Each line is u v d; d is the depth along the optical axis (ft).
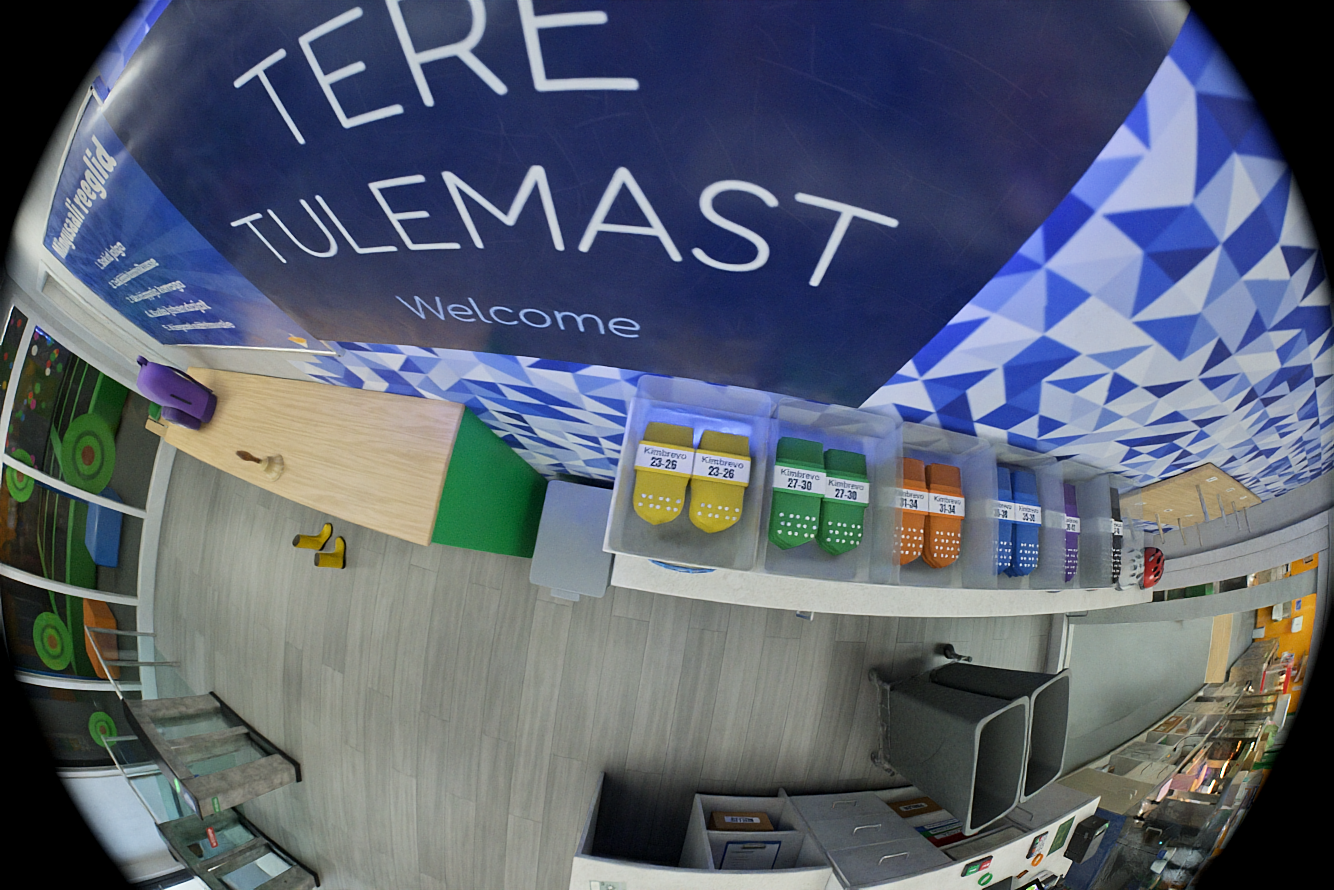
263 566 5.932
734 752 5.392
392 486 2.830
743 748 5.411
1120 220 0.546
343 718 5.216
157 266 1.102
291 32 0.302
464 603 5.998
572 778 5.219
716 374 1.638
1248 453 0.859
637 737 5.465
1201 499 1.446
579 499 4.653
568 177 0.812
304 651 5.523
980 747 3.540
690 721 5.552
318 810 4.430
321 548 6.068
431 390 2.851
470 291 1.295
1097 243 0.662
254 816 3.909
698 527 2.171
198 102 0.317
